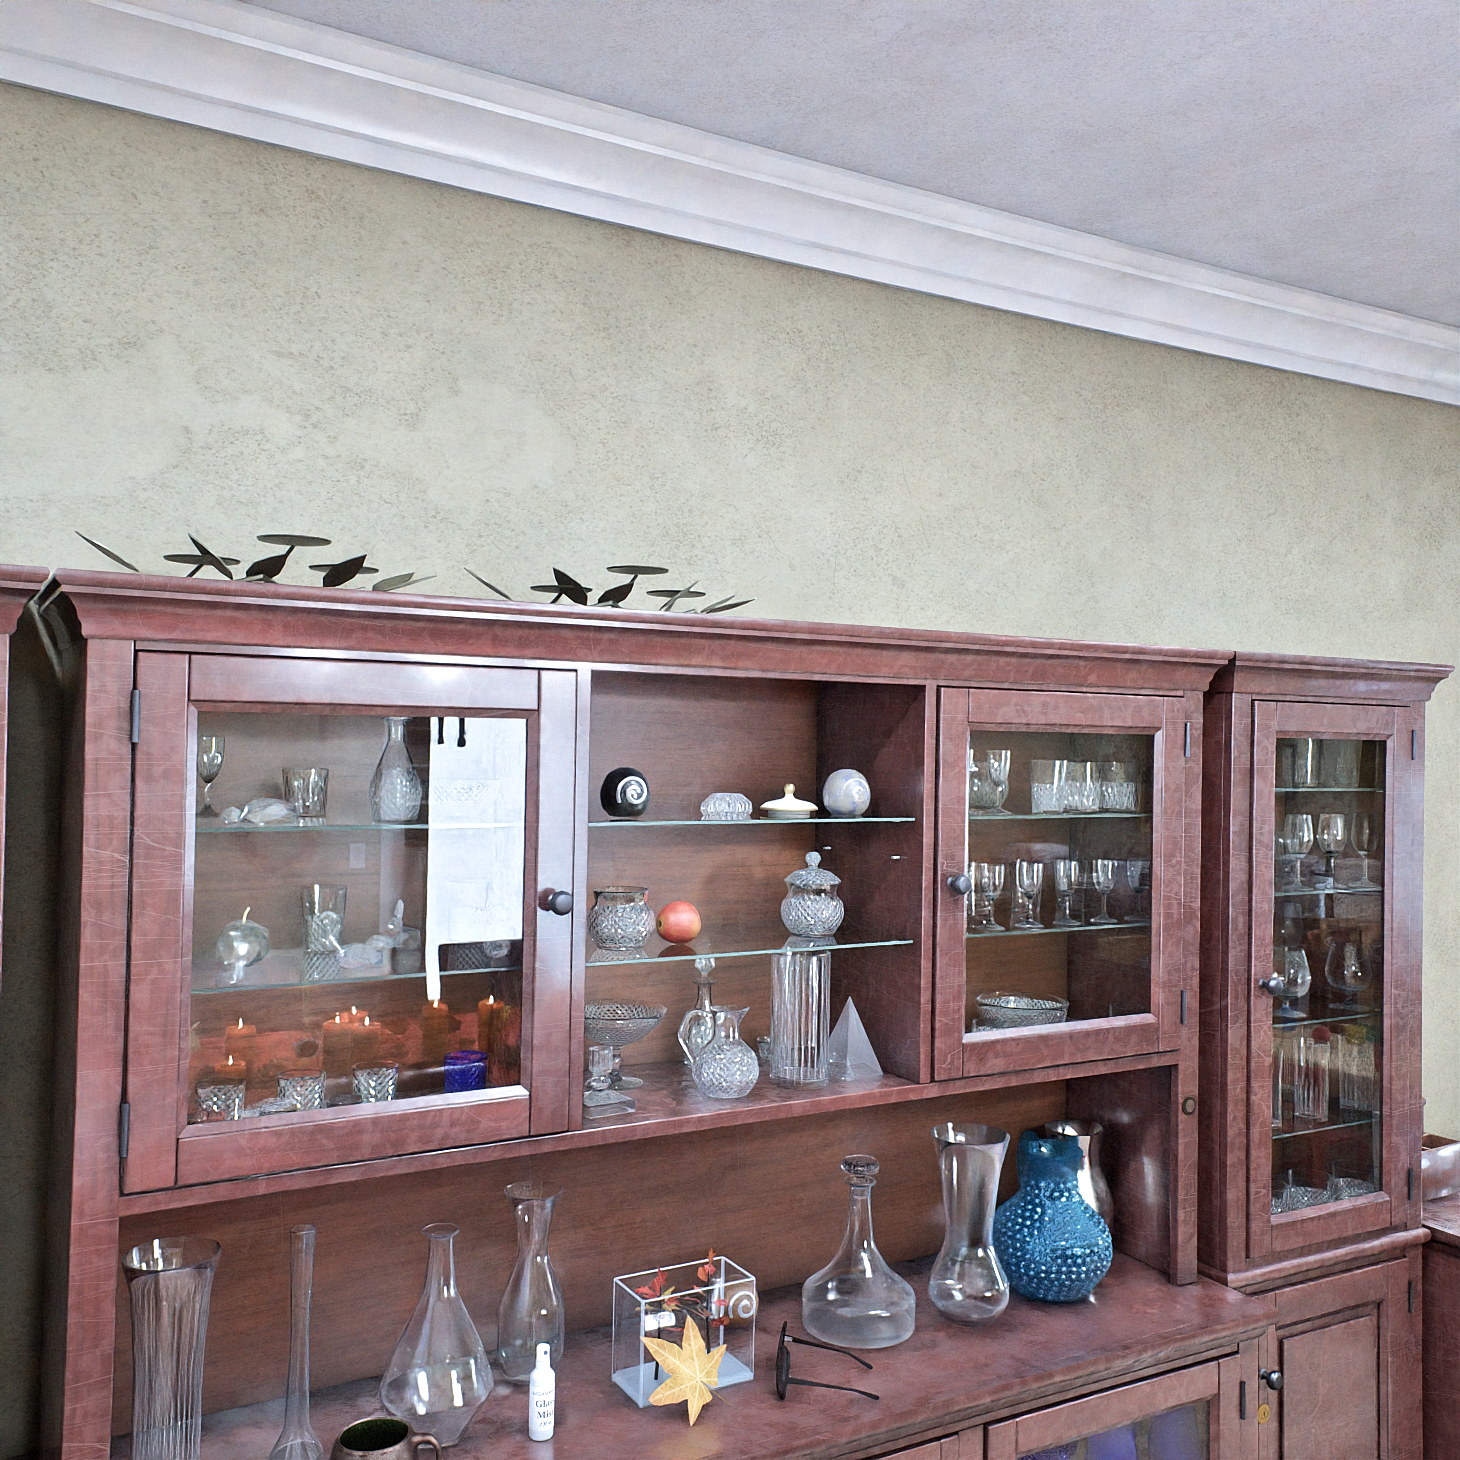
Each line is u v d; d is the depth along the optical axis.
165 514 1.953
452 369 2.159
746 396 2.424
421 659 1.784
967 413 2.670
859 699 2.348
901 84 2.082
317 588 1.683
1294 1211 2.627
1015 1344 2.221
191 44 1.914
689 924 2.080
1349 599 3.236
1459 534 3.439
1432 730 3.391
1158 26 1.911
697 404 2.375
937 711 2.203
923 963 2.190
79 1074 1.589
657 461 2.337
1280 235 2.672
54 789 1.885
